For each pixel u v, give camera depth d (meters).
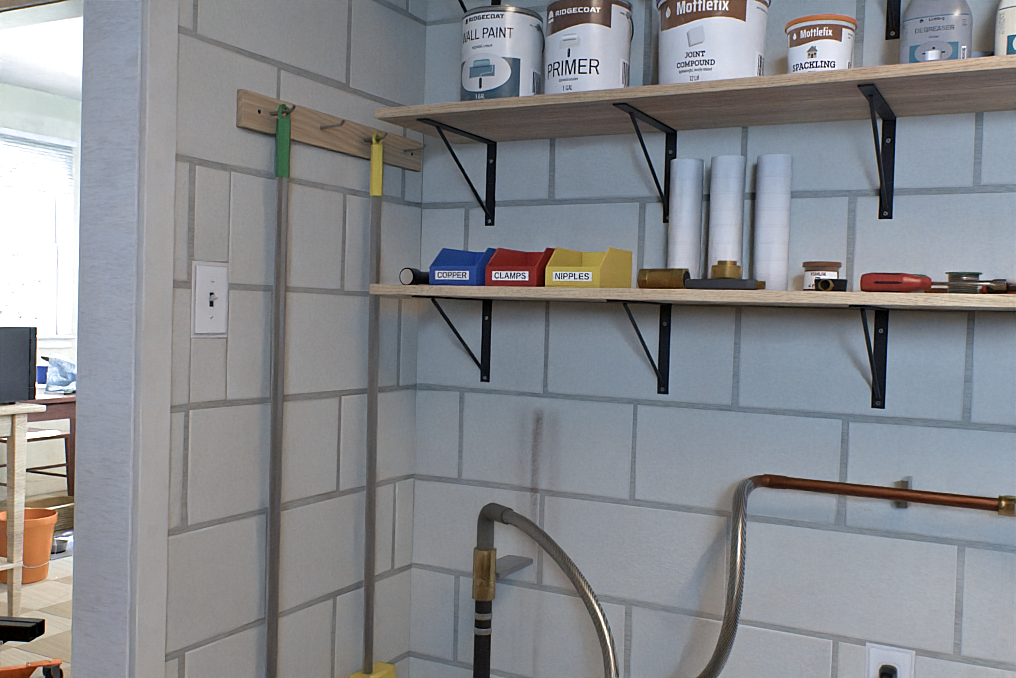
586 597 1.723
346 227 2.006
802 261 1.852
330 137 1.924
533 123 1.930
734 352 1.914
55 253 6.145
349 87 1.998
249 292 1.767
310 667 1.957
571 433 2.074
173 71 1.577
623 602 2.025
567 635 2.084
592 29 1.784
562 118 1.872
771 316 1.879
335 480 2.003
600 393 2.043
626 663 2.024
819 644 1.843
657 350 1.985
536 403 2.111
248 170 1.754
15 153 5.787
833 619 1.832
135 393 1.551
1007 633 1.697
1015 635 1.692
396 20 2.130
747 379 1.901
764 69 1.882
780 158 1.771
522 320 2.126
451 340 2.208
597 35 1.785
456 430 2.206
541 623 2.112
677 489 1.968
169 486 1.620
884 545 1.789
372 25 2.056
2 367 3.607
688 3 1.682
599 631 1.694
